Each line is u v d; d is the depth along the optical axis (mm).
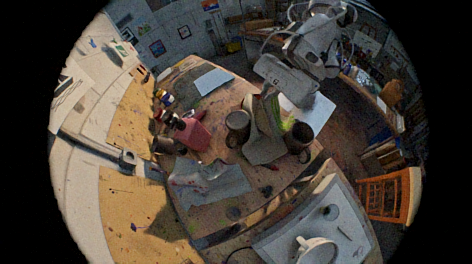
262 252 192
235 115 338
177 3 786
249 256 231
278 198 832
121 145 248
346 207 179
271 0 1273
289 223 215
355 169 845
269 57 227
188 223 314
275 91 243
